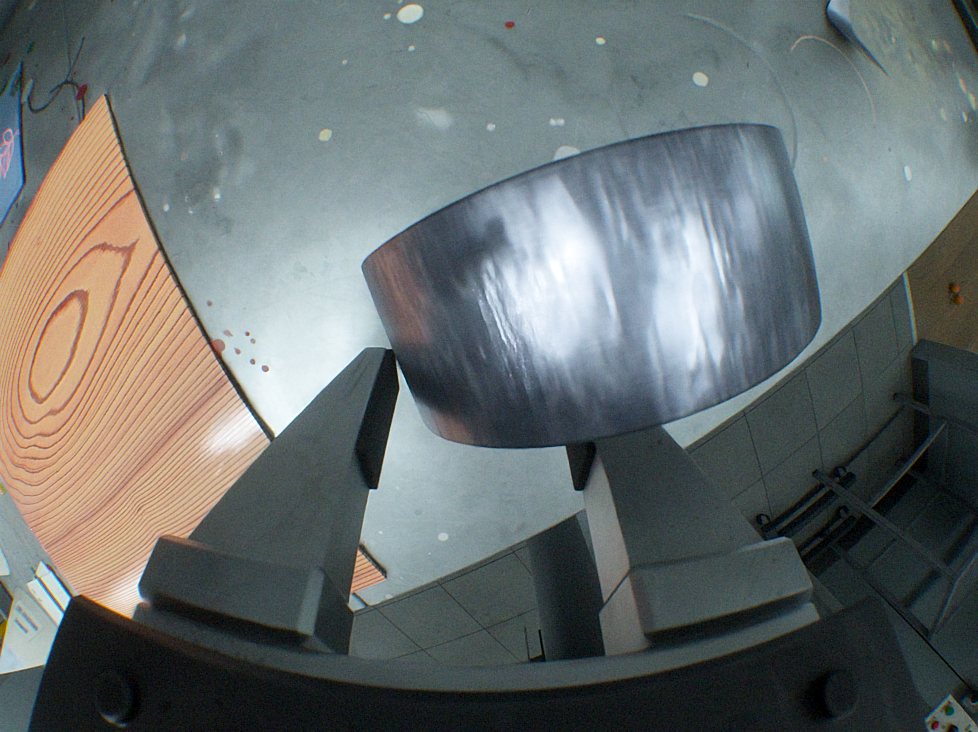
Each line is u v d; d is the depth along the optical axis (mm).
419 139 138
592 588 596
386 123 136
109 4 97
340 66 128
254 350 155
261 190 139
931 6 97
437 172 142
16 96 97
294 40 123
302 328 154
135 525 174
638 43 129
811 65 128
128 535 176
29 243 128
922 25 107
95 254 136
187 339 149
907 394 1186
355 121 135
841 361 1129
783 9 120
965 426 771
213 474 165
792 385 1140
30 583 200
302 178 140
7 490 174
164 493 168
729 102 136
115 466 164
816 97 133
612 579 56
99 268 138
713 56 130
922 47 113
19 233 125
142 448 161
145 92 120
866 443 1225
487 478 172
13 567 202
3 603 225
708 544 52
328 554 51
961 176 138
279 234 144
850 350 1120
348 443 68
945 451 908
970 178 137
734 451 1185
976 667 365
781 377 167
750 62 130
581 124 139
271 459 63
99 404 155
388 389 87
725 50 129
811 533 1317
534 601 1300
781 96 134
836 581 1179
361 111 134
